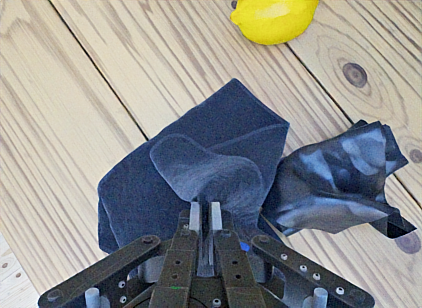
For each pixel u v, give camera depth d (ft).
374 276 0.855
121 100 0.960
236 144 0.899
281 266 0.464
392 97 0.916
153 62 0.967
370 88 0.923
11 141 0.955
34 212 0.923
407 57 0.929
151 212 0.867
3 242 3.884
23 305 3.773
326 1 0.965
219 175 0.703
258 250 0.499
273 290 0.500
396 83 0.921
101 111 0.954
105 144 0.940
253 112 0.919
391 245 0.863
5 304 3.785
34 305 3.779
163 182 0.897
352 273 0.859
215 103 0.901
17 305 3.776
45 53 0.988
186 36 0.973
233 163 0.757
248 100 0.919
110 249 0.884
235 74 0.949
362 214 0.718
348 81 0.929
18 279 3.816
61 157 0.941
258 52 0.955
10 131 0.960
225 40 0.965
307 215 0.760
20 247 0.912
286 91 0.935
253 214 0.807
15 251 0.911
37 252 0.907
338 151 0.811
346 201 0.722
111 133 0.943
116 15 0.994
